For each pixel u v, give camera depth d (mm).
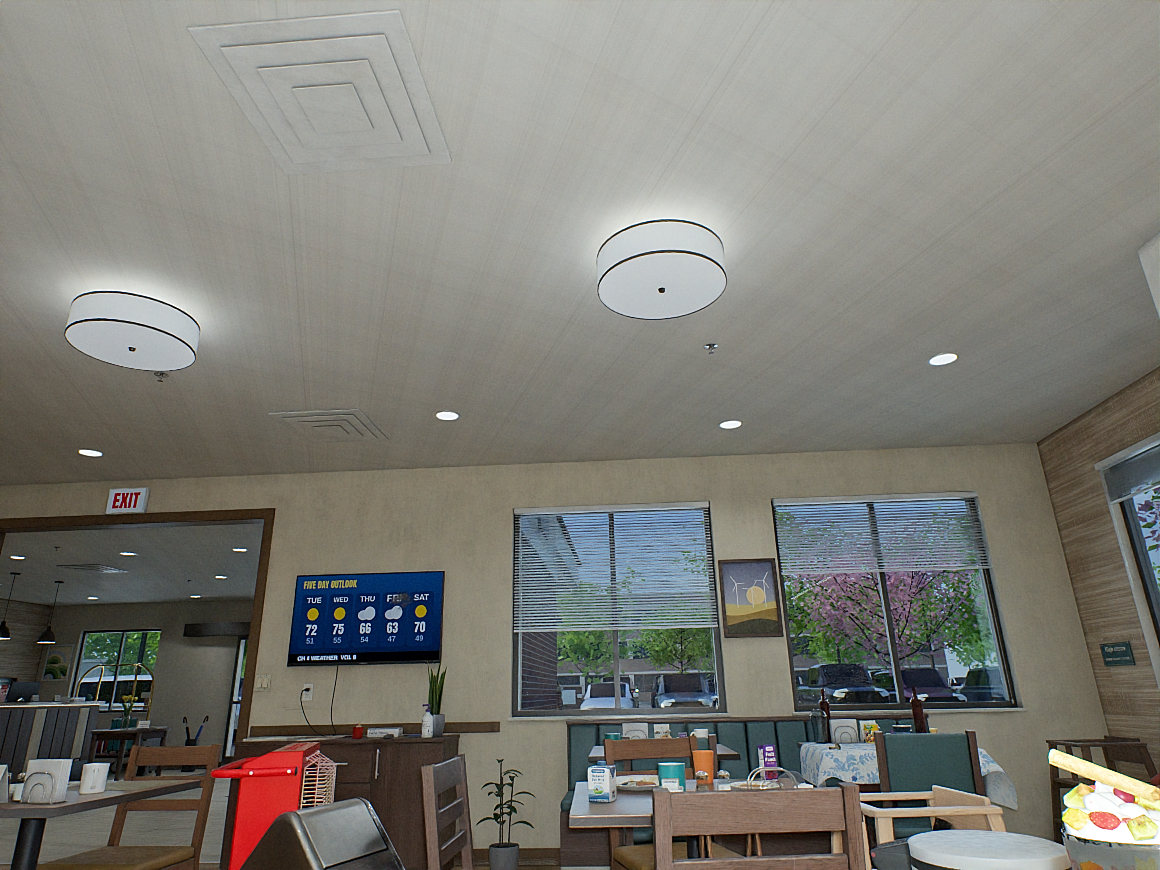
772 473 5485
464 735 5025
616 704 5088
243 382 4106
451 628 5277
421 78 2099
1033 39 2028
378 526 5578
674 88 2168
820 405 4614
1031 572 5105
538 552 5414
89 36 1959
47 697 12635
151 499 5796
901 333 3697
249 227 2763
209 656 12663
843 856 1469
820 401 4550
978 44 2040
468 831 2395
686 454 5512
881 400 4554
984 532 5243
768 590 5189
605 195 2627
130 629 13002
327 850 1856
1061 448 5105
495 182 2549
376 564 5479
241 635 12683
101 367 3887
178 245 2863
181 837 5966
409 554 5485
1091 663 4875
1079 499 4927
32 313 3337
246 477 5798
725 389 4339
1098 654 4798
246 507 5712
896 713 4849
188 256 2935
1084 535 4890
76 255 2913
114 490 5797
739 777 4696
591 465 5614
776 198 2662
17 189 2534
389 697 5147
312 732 5091
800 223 2808
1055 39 2030
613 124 2300
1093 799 595
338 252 2929
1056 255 3053
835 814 1485
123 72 2073
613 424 4866
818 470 5466
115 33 1952
